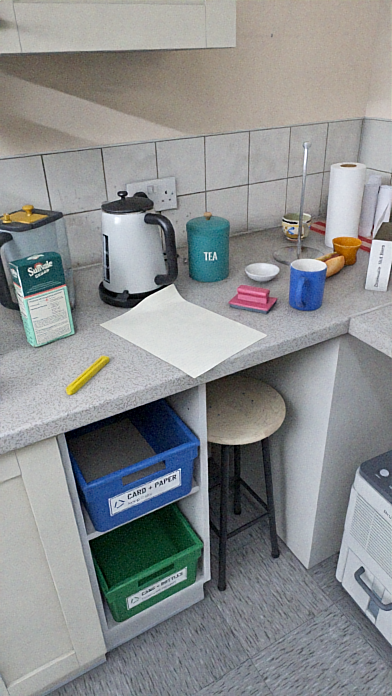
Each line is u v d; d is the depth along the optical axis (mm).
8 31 791
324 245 1460
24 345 998
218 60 1298
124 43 884
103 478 982
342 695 1242
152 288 1135
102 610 1186
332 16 1405
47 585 1006
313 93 1487
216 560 1587
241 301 1114
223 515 1368
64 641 1115
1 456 806
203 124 1356
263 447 1360
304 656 1326
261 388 1375
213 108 1350
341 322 1055
